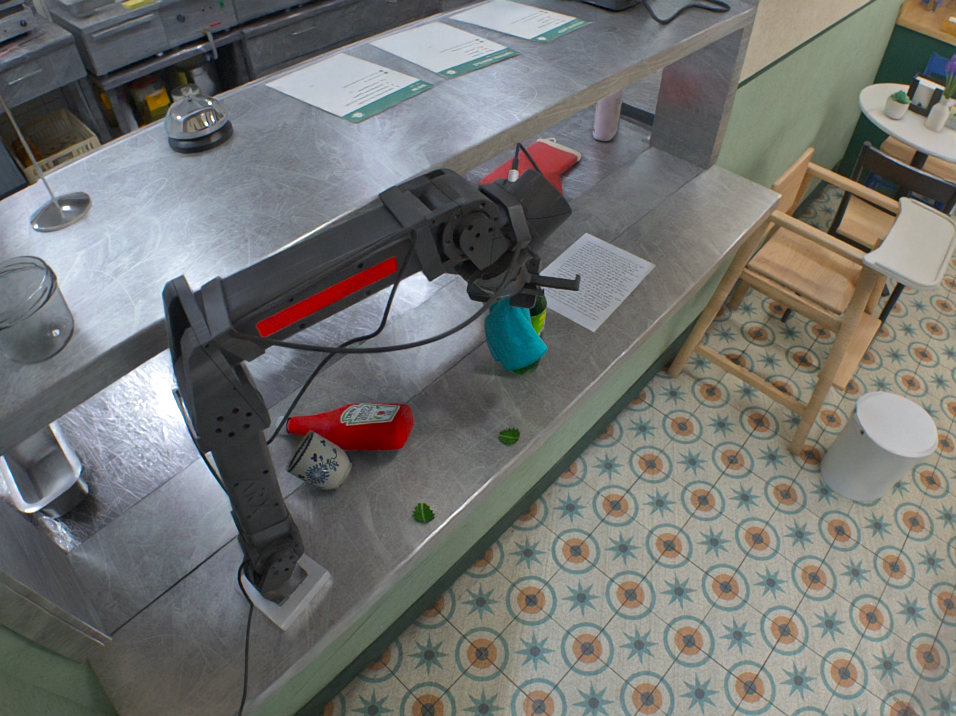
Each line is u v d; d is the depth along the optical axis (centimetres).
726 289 180.5
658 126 145.4
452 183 50.0
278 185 65.0
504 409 94.1
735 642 150.7
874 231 199.9
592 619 156.5
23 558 59.0
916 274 139.1
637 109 166.3
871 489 172.0
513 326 76.6
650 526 174.9
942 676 139.4
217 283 43.5
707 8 107.8
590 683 145.0
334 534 79.8
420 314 108.6
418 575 141.4
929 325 231.7
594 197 133.9
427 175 51.2
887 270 140.0
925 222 154.7
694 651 149.6
